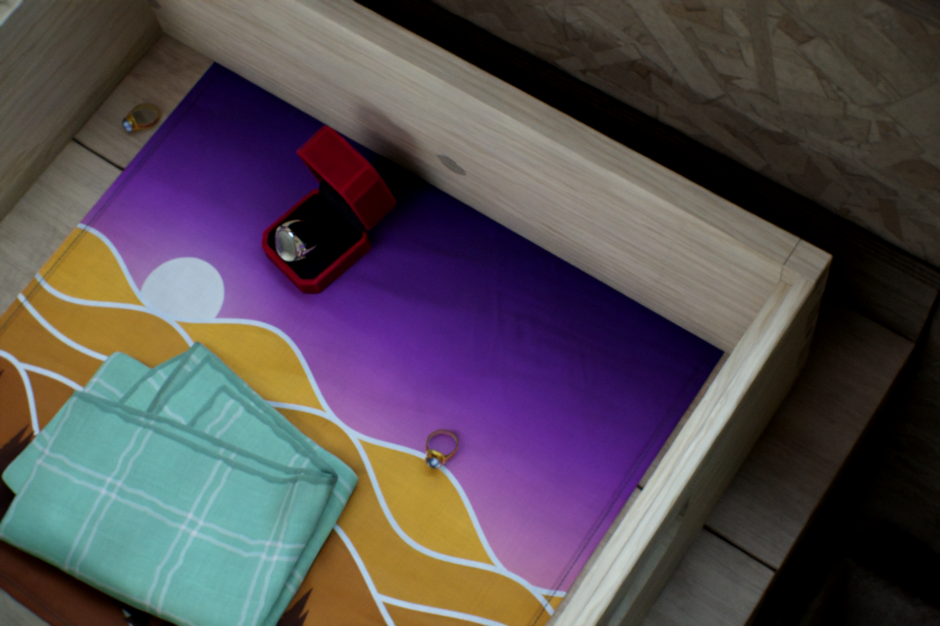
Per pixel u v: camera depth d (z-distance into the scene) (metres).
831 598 1.232
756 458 0.881
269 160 0.996
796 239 0.775
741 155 0.879
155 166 1.003
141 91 1.030
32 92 0.959
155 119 1.013
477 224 0.961
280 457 0.896
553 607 0.856
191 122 1.015
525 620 0.855
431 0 0.955
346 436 0.911
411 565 0.874
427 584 0.869
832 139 0.806
